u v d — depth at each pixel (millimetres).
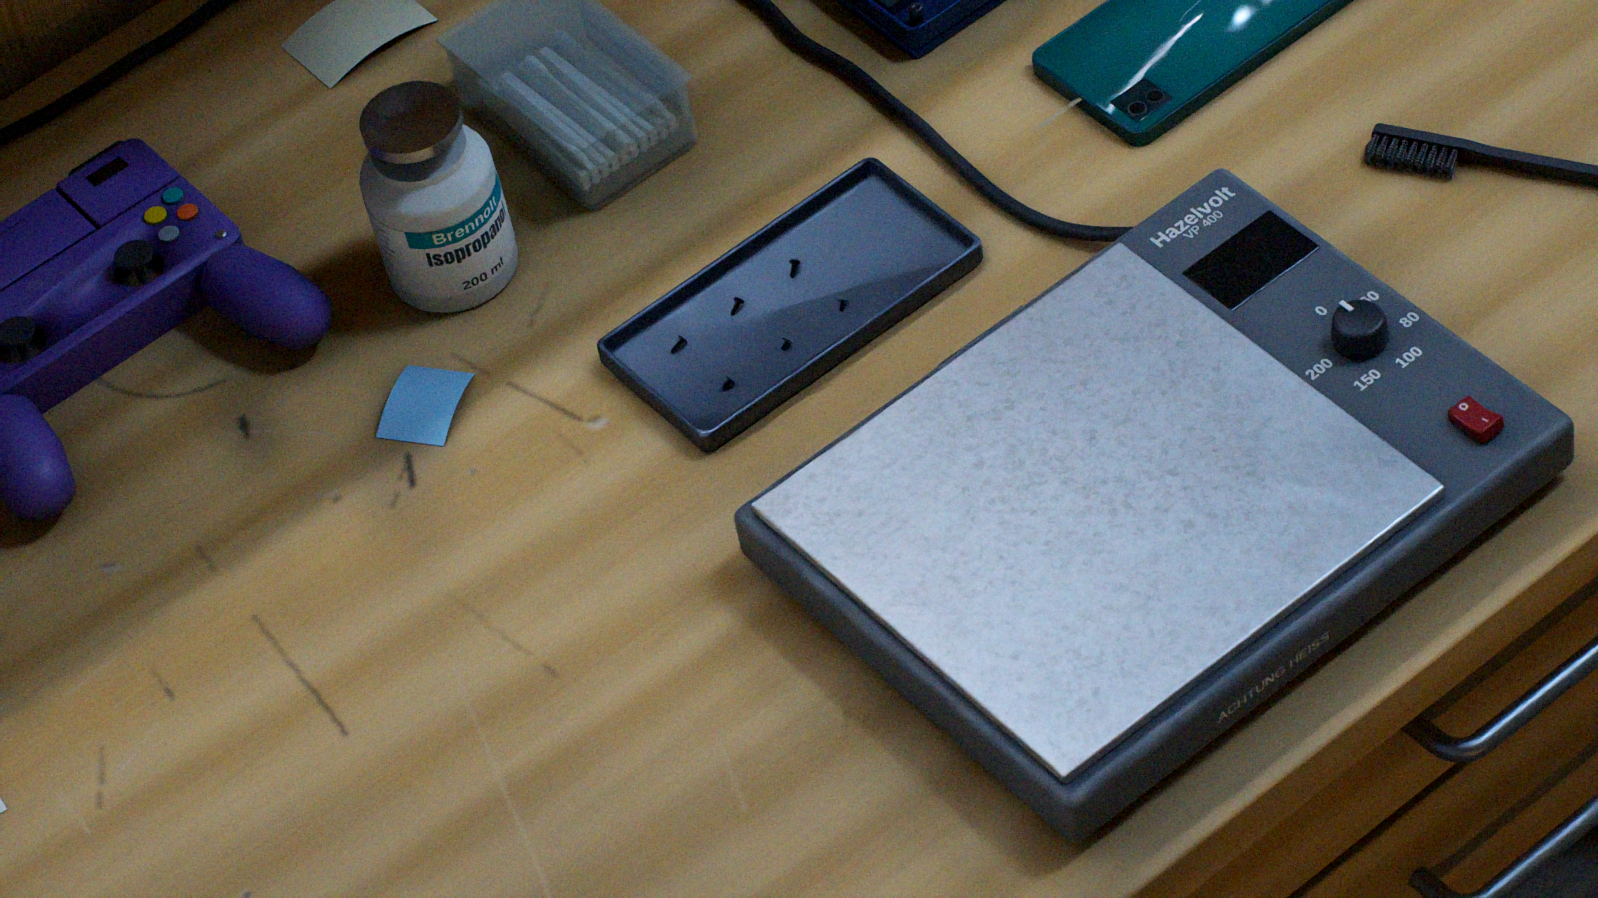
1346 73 1783
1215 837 1542
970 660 1555
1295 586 1557
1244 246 1679
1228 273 1671
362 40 1873
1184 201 1701
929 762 1577
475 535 1682
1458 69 1775
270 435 1733
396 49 1875
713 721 1604
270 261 1755
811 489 1620
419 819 1593
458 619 1655
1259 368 1629
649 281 1760
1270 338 1646
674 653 1628
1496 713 1704
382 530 1690
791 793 1577
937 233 1751
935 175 1777
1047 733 1529
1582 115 1748
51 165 1857
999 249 1744
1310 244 1675
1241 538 1575
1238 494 1589
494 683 1631
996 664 1553
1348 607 1564
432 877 1574
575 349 1741
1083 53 1801
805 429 1694
